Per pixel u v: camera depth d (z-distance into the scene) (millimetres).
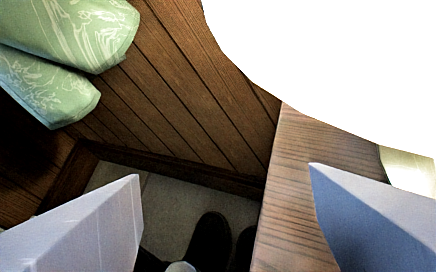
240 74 661
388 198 52
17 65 523
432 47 87
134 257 71
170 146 1081
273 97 674
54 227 53
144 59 757
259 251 310
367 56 97
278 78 128
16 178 1197
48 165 1286
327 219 67
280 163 349
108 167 1400
